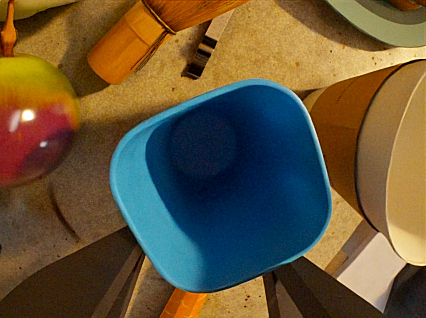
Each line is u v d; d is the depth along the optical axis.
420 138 0.130
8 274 0.183
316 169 0.082
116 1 0.143
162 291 0.201
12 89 0.091
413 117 0.131
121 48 0.124
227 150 0.174
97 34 0.147
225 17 0.146
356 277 0.324
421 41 0.154
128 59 0.130
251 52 0.161
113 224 0.181
